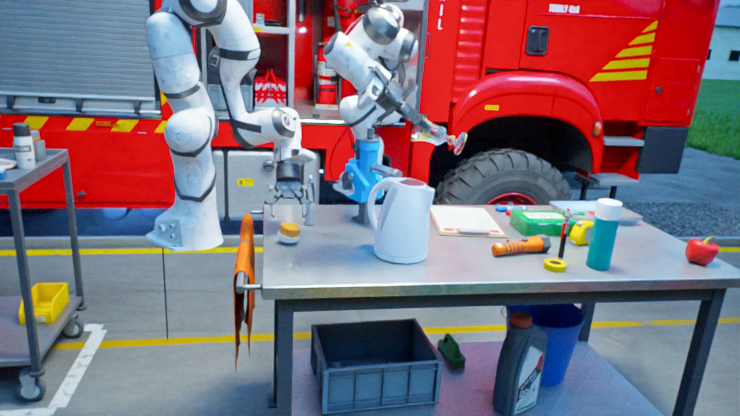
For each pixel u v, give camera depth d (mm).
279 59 4374
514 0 3769
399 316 2933
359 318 2887
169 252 3587
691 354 1744
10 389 2193
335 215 1937
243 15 1522
